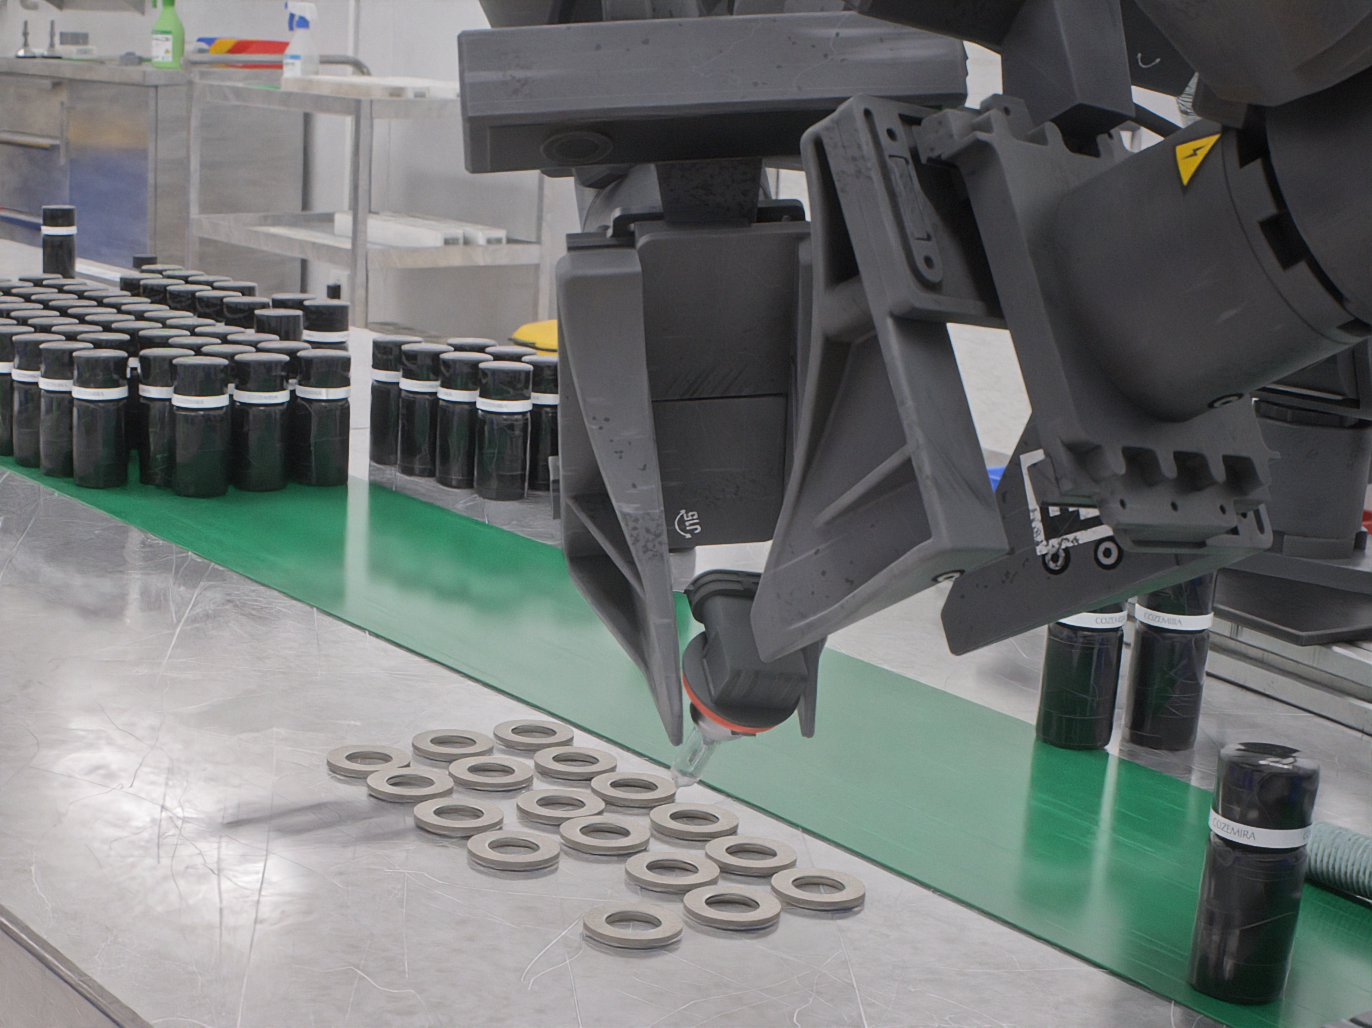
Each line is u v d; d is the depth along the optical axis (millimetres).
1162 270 490
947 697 987
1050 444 506
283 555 1170
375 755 884
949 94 580
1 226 6858
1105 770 905
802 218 621
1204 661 930
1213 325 491
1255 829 681
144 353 1293
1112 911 766
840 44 582
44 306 1493
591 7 638
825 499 549
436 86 5279
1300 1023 688
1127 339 503
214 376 1266
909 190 512
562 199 5454
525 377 1294
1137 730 940
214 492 1289
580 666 1006
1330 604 1026
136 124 6061
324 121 6239
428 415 1353
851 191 510
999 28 526
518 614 1081
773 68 581
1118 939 744
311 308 1510
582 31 584
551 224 5505
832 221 522
